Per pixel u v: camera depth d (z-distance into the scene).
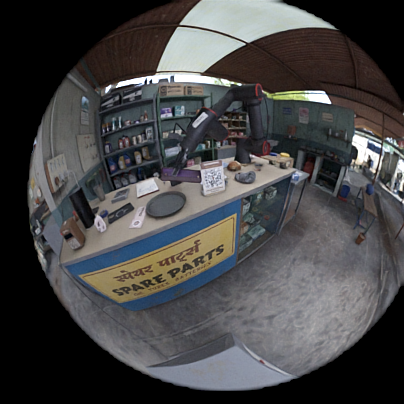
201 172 0.550
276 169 0.926
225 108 0.629
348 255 0.940
